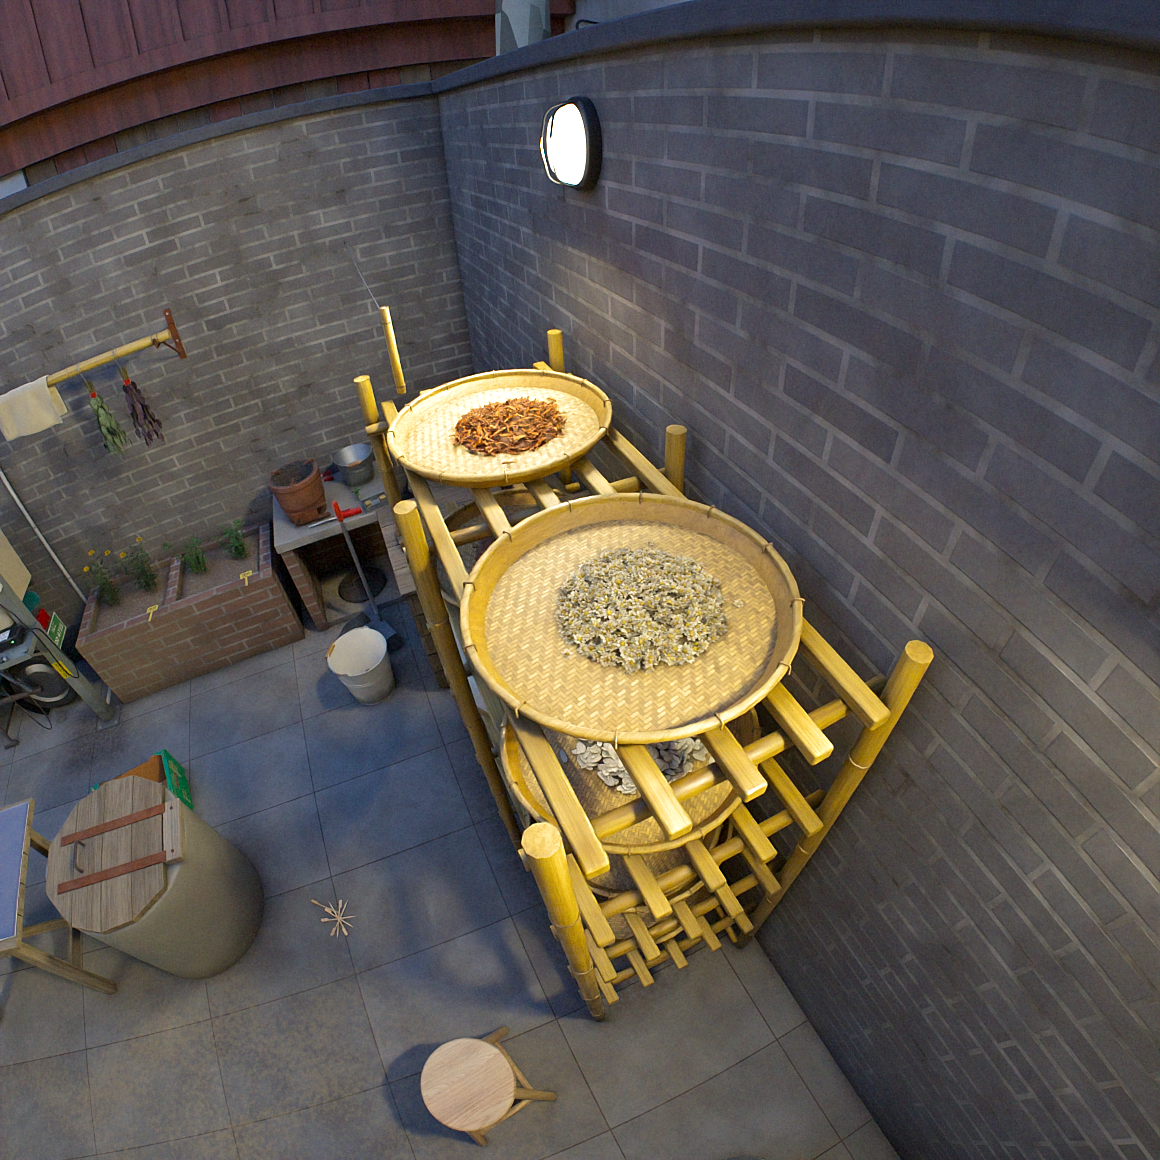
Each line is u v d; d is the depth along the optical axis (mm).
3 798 2118
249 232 2051
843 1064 1479
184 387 2309
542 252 1617
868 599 895
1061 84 355
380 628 2832
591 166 1139
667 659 851
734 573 989
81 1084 1308
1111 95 322
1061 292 457
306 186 2043
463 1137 1394
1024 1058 752
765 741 797
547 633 904
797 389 884
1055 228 433
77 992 1552
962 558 697
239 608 2619
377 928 1893
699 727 733
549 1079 1539
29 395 1695
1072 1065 646
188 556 2574
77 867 1384
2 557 2013
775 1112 1431
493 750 1652
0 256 1543
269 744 2452
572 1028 1661
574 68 1072
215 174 1833
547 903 696
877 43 495
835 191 658
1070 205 408
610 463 1696
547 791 723
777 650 859
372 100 1910
